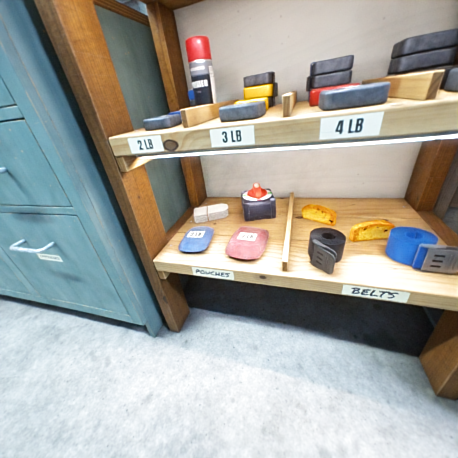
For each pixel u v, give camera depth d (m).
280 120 0.325
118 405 0.586
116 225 0.563
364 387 0.551
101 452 0.513
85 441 0.534
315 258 0.474
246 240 0.553
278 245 0.569
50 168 0.448
